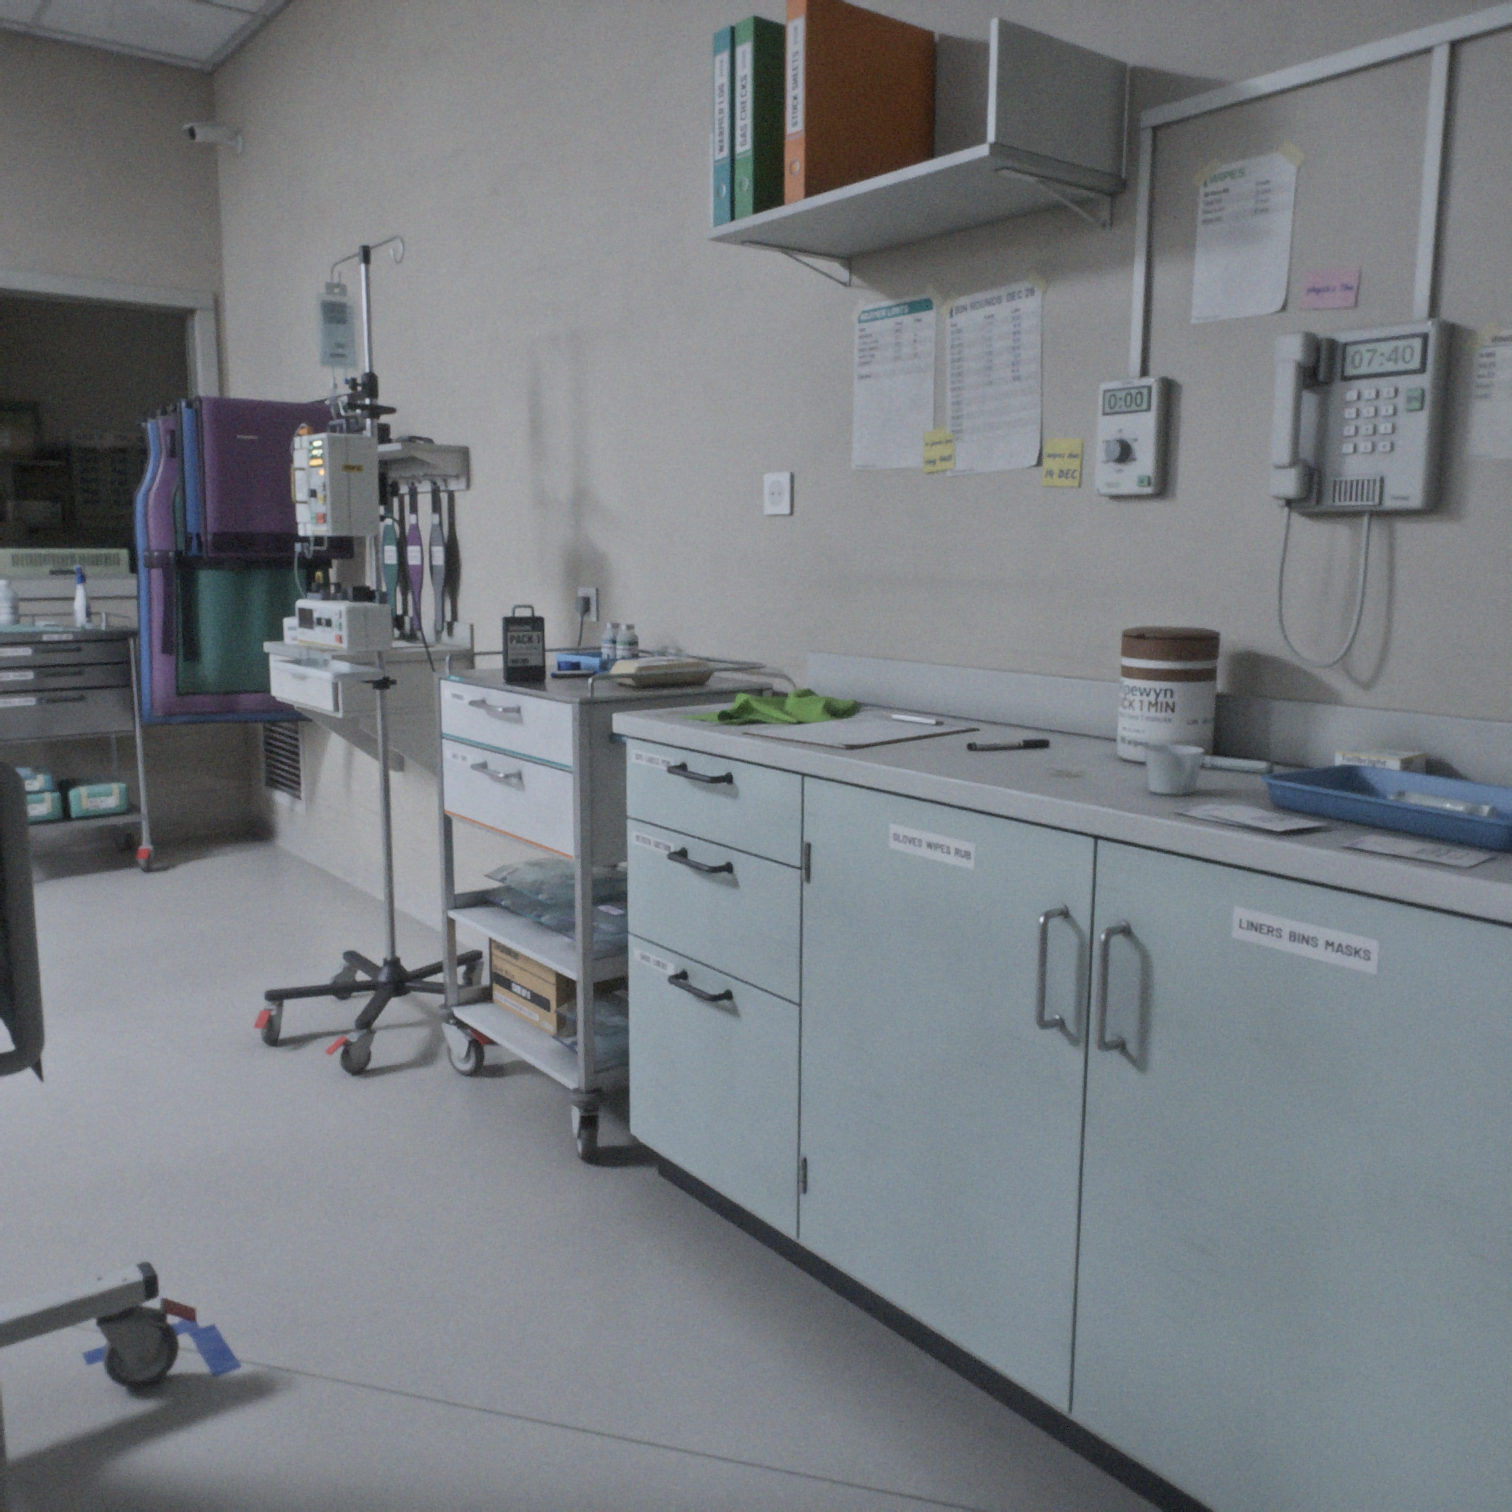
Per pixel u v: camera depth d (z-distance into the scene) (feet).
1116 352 6.676
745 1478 5.696
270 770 18.048
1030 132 6.092
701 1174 7.591
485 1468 5.750
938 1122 6.009
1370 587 5.761
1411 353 5.396
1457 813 4.411
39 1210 7.948
